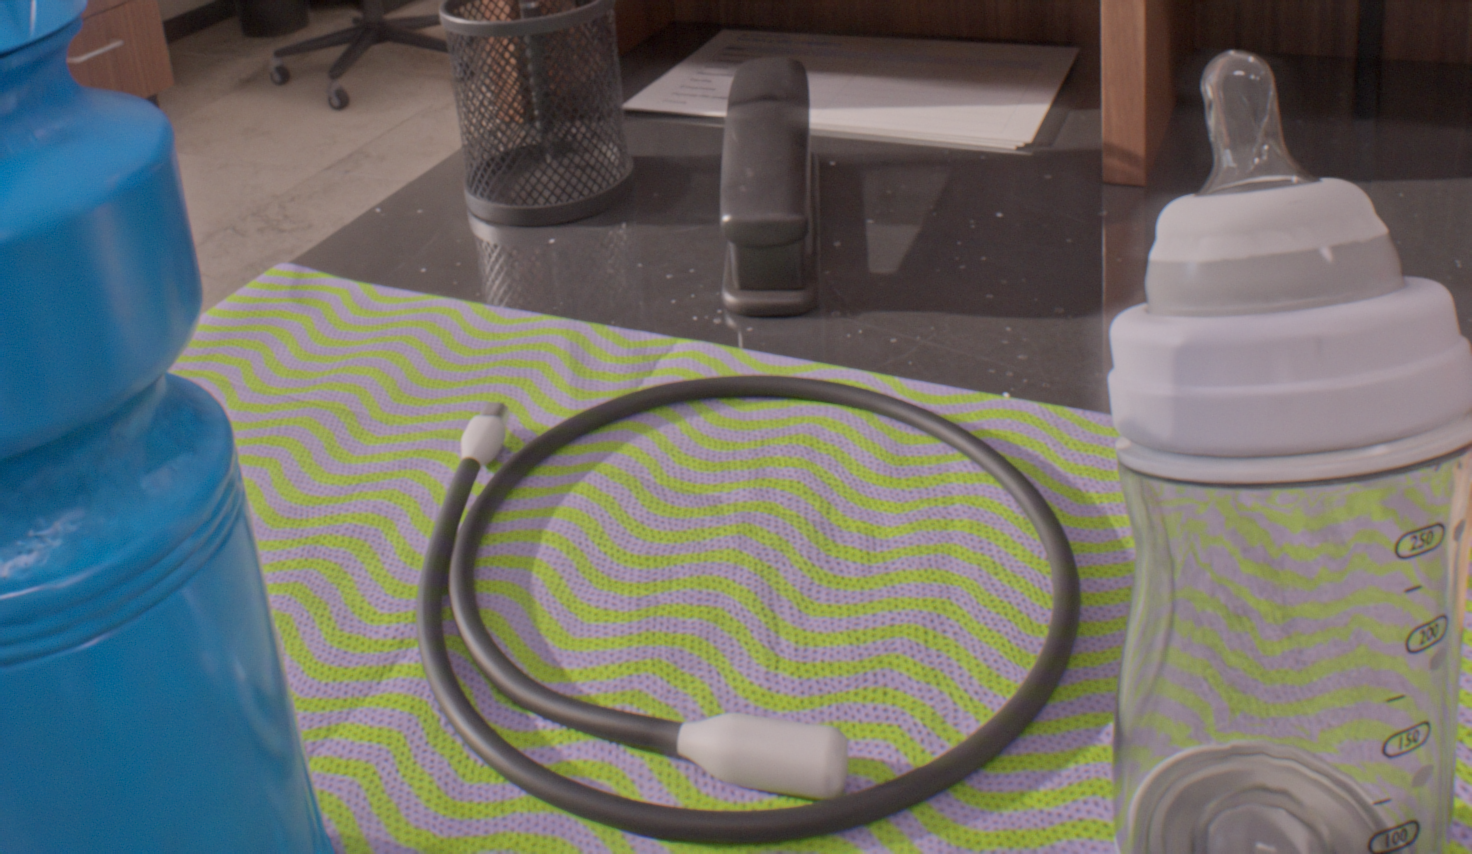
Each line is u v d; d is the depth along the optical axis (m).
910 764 0.307
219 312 0.554
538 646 0.358
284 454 0.457
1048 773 0.299
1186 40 0.710
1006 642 0.341
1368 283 0.215
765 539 0.391
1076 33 0.780
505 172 0.668
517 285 0.558
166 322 0.221
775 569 0.378
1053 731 0.311
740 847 0.290
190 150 3.086
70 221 0.202
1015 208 0.581
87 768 0.216
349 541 0.409
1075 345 0.474
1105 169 0.594
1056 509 0.390
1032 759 0.303
